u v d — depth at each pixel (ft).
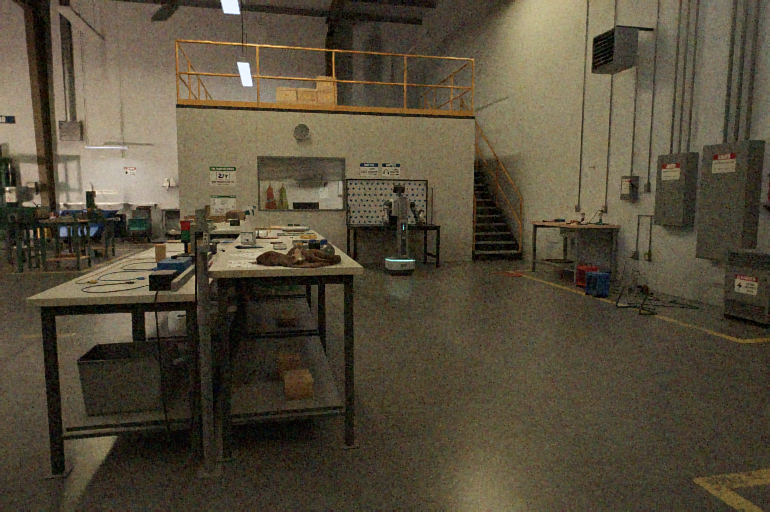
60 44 51.483
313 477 7.405
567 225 25.214
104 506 6.687
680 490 7.109
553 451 8.201
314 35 56.545
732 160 18.191
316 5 53.111
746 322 17.003
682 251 21.274
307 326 13.557
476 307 19.222
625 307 19.277
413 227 29.601
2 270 28.638
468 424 9.178
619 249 25.149
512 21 35.754
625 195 23.990
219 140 29.862
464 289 23.100
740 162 17.883
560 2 29.821
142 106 53.661
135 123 53.692
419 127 32.283
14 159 51.701
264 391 8.950
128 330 15.657
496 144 38.682
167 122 54.332
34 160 52.085
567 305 19.654
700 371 12.086
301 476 7.431
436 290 22.815
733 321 17.138
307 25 56.278
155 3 51.006
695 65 20.442
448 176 33.025
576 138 28.517
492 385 11.118
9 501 6.790
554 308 19.097
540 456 8.039
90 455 8.016
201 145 29.683
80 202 53.386
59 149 52.456
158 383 8.059
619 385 11.148
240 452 8.129
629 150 24.309
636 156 23.850
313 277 7.921
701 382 11.352
